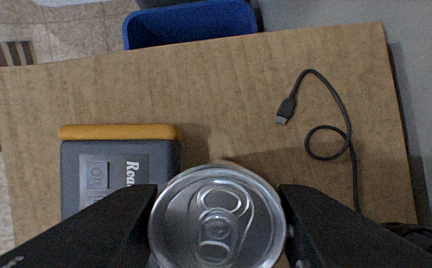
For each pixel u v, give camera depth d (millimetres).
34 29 1137
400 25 243
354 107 232
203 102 231
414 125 245
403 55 244
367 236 81
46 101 231
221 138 231
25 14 1138
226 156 231
